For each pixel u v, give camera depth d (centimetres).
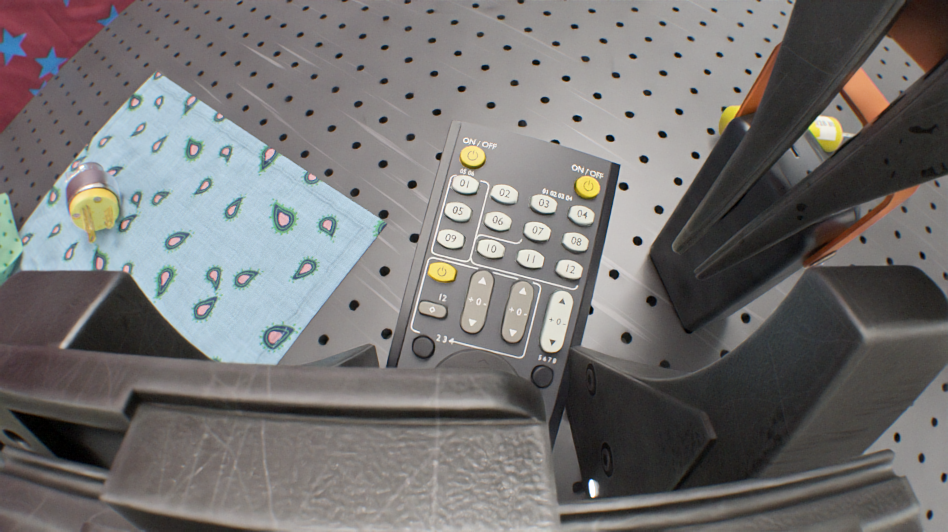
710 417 6.0
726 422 5.6
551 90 30.2
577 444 12.9
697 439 6.2
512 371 13.3
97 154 31.5
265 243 27.1
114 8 38.7
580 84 30.3
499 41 32.3
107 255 27.7
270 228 27.5
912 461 19.5
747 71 30.6
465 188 13.8
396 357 13.7
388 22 33.9
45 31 33.6
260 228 27.5
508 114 29.6
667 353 23.4
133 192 29.5
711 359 23.0
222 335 25.1
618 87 30.1
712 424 6.0
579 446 12.7
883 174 5.6
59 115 34.3
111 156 31.2
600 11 33.1
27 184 31.4
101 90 34.7
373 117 30.2
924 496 18.6
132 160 30.7
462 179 13.8
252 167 29.3
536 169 14.0
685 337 23.6
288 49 33.7
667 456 7.1
